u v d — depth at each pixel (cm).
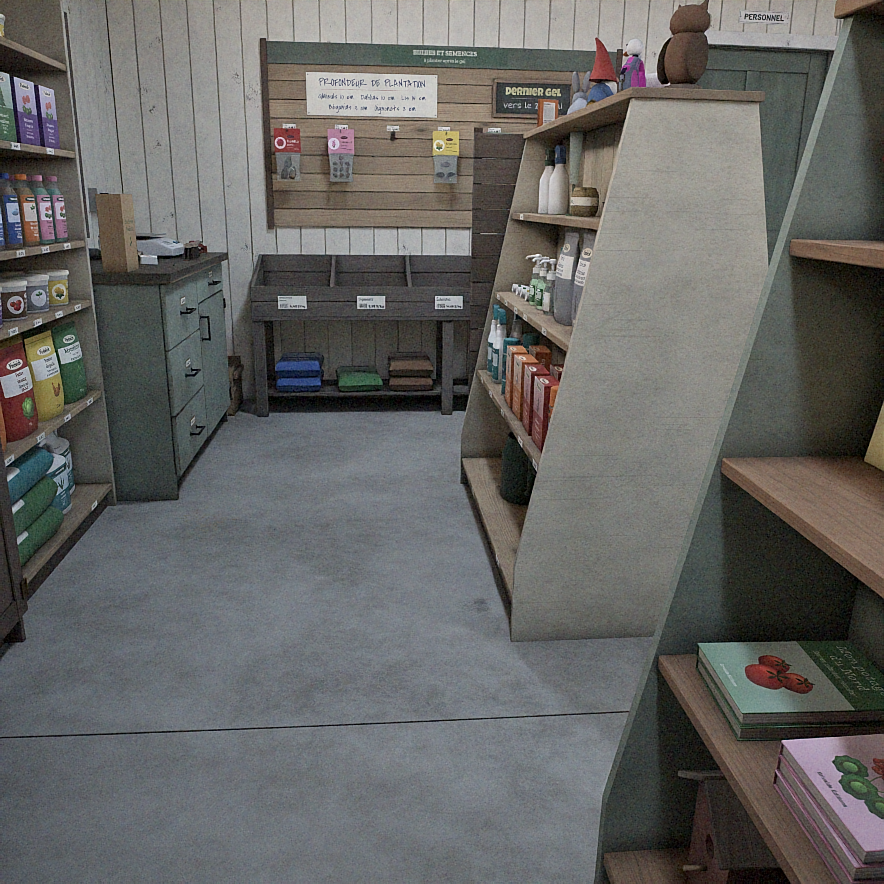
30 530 240.3
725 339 198.2
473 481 308.3
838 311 108.0
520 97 440.1
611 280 191.2
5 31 258.8
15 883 138.1
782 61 455.0
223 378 408.4
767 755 99.4
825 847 83.1
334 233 455.7
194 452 339.2
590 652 213.8
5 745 173.4
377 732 180.4
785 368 109.8
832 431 113.3
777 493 99.0
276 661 207.6
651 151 183.2
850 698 103.8
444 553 272.9
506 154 304.3
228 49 422.5
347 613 232.4
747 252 192.2
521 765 170.3
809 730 102.2
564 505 207.6
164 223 445.6
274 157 438.8
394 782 164.8
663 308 194.4
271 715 185.7
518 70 436.8
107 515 301.1
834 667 110.8
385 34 427.3
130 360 299.4
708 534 116.3
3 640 212.8
